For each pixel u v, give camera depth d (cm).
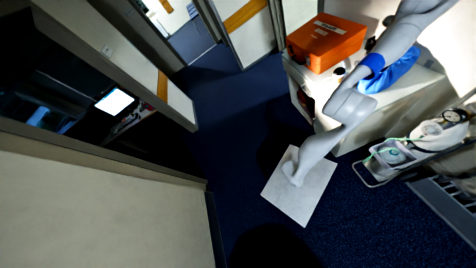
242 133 211.9
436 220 100.3
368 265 104.9
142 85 176.6
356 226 116.5
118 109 242.9
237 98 251.5
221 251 148.0
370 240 109.9
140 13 296.6
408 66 74.4
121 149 258.2
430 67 74.9
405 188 113.8
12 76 315.3
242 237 150.3
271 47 256.4
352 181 130.4
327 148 47.6
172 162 253.1
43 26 113.2
